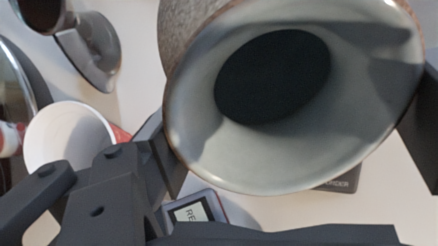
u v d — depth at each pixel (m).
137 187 0.053
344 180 0.283
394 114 0.073
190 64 0.064
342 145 0.086
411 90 0.068
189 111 0.078
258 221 0.317
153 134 0.078
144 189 0.061
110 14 0.311
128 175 0.051
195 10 0.082
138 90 0.318
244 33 0.063
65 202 0.074
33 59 0.331
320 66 0.120
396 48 0.062
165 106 0.072
